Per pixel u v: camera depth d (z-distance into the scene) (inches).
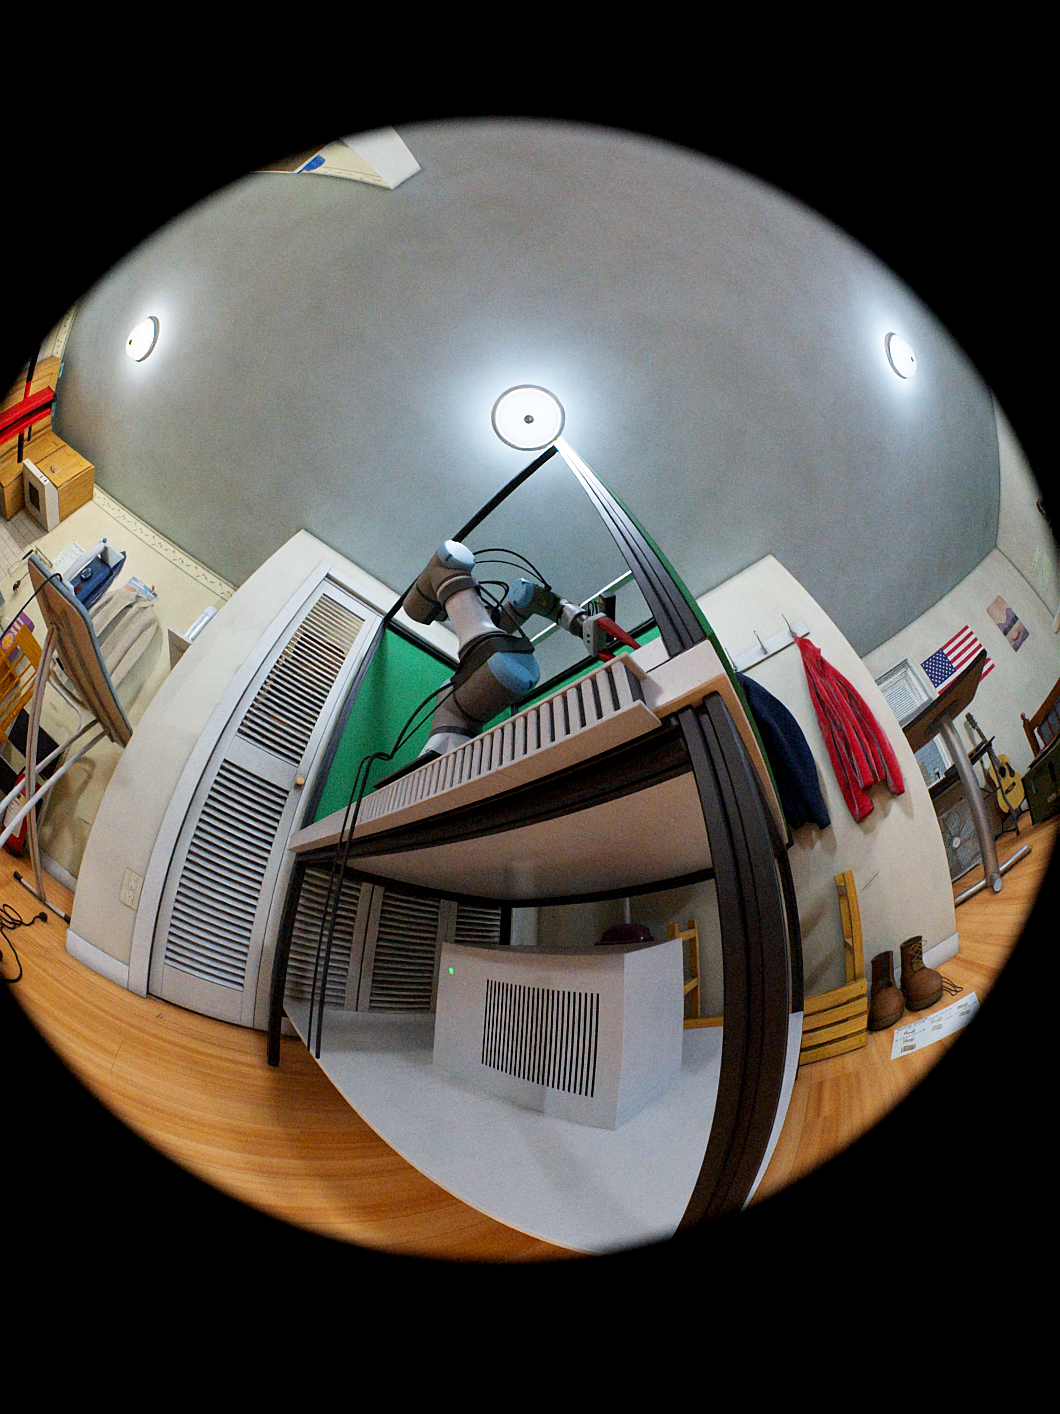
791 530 52.15
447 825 12.77
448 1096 10.06
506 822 11.54
